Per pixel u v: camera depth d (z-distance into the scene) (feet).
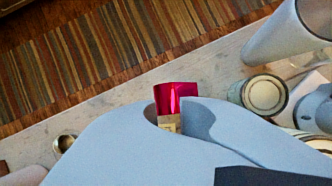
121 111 0.210
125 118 0.173
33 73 3.755
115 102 0.955
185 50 3.512
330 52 0.872
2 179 0.762
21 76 3.776
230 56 0.913
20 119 3.748
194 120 0.257
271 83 0.672
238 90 0.727
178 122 0.920
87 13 3.712
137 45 3.586
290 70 0.884
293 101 0.842
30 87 3.746
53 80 3.708
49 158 0.972
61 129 0.974
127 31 3.618
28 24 3.835
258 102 0.673
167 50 3.543
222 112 0.170
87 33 3.691
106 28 3.660
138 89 0.947
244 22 3.438
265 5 3.412
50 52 3.743
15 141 0.994
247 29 0.912
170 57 3.532
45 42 3.764
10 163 0.991
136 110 0.206
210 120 0.183
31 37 3.815
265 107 0.670
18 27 3.852
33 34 3.814
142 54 3.568
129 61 3.585
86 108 0.967
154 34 3.566
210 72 0.918
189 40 3.514
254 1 3.424
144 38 3.580
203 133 0.225
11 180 0.772
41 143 0.980
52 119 0.981
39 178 0.879
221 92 0.909
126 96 0.951
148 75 0.946
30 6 3.851
